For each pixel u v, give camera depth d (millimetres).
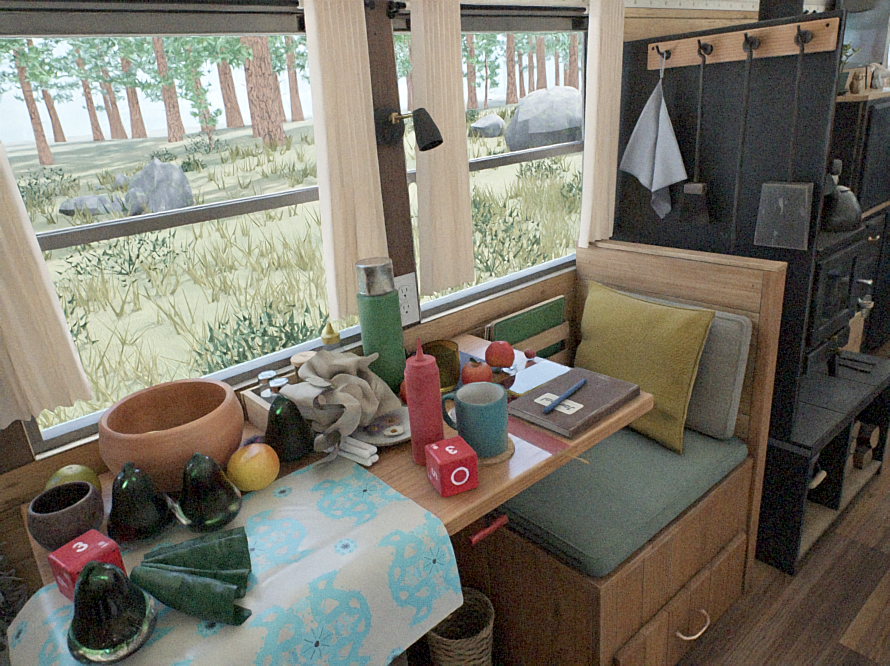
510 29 1447
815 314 1572
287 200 1203
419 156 1277
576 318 1795
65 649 688
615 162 1684
